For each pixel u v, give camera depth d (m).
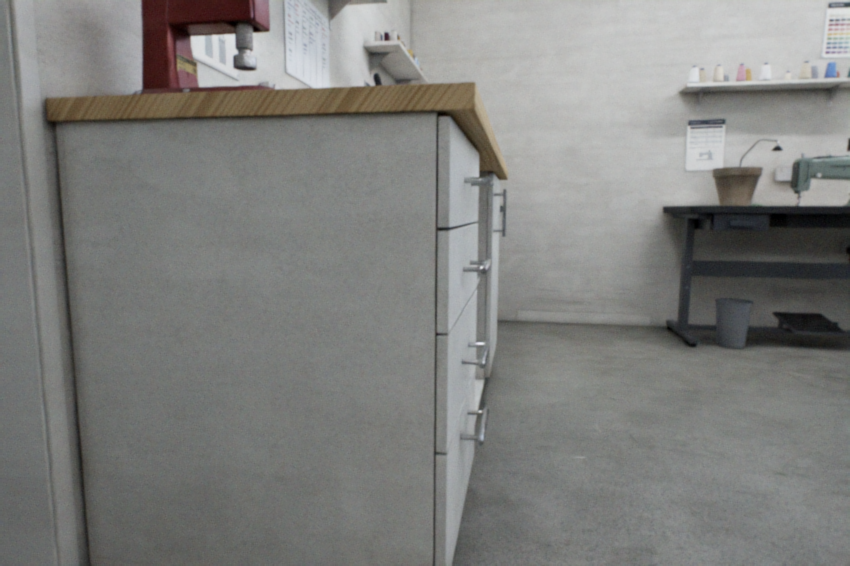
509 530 1.259
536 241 3.582
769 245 3.338
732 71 3.254
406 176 0.786
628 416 1.964
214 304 0.866
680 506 1.365
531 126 3.497
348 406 0.847
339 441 0.857
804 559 1.159
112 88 1.008
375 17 2.731
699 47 3.270
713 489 1.450
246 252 0.845
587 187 3.483
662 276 3.470
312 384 0.853
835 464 1.597
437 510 0.844
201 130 0.833
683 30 3.273
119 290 0.893
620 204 3.461
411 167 0.783
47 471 0.892
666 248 3.445
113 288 0.895
